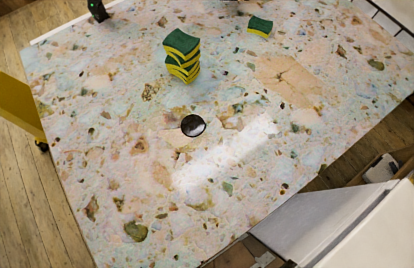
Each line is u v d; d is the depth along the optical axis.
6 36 1.841
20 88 0.935
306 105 0.587
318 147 0.542
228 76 0.621
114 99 0.595
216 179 0.515
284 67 0.635
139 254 0.453
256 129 0.561
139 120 0.571
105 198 0.497
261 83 0.613
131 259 0.449
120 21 0.712
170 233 0.470
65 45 0.676
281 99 0.594
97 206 0.490
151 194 0.501
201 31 0.688
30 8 1.982
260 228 1.097
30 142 1.443
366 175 1.215
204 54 0.652
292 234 0.728
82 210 0.486
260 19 0.674
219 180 0.514
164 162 0.530
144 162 0.529
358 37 0.688
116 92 0.604
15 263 1.155
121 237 0.465
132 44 0.671
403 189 0.510
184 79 0.591
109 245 0.458
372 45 0.676
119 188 0.506
